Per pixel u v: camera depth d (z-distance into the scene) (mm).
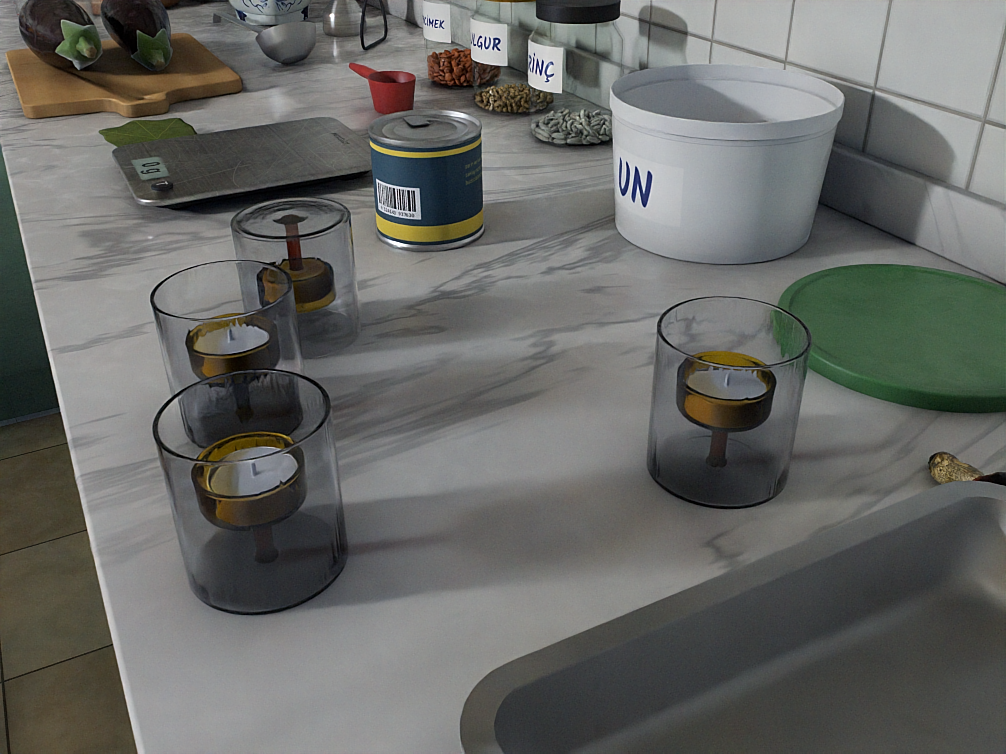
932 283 649
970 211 676
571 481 479
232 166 846
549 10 886
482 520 453
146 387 560
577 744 333
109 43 1302
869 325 598
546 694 318
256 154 875
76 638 1597
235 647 386
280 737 349
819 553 365
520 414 532
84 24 1107
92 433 519
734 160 653
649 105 781
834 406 536
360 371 574
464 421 526
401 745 345
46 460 2034
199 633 393
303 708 360
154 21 1170
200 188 798
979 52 653
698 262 702
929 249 716
